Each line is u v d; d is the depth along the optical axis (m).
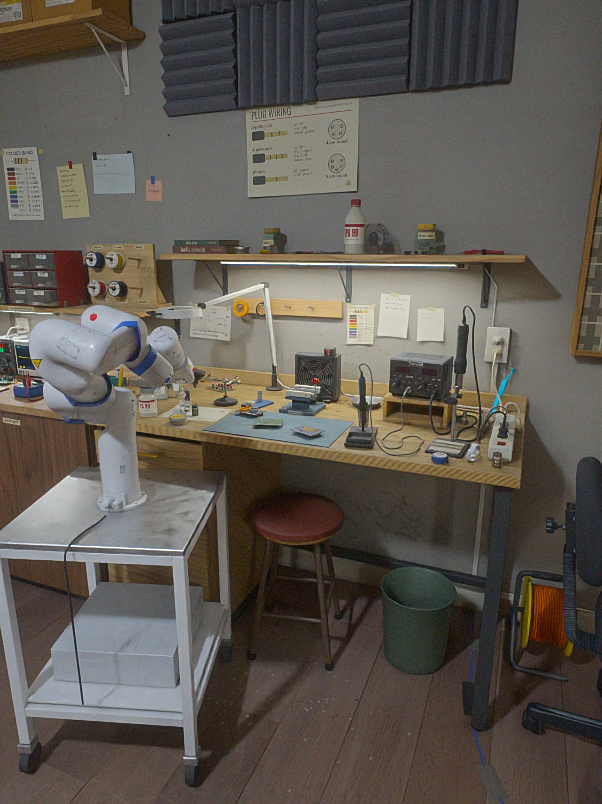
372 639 1.949
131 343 1.173
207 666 1.541
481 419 1.639
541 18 1.587
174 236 2.219
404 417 1.753
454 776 1.441
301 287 2.067
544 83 1.623
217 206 2.116
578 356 1.768
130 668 1.434
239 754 1.503
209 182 2.104
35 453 1.965
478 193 1.761
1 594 1.307
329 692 1.715
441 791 1.401
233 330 2.223
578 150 1.632
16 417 1.956
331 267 2.005
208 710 1.647
